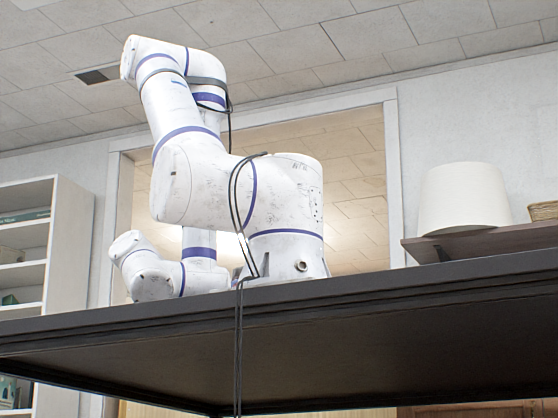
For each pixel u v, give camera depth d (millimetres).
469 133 3498
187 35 3407
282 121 3868
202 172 1655
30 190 4031
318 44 3474
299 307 1592
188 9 3235
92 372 2349
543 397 2569
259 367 2280
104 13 3260
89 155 4250
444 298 1473
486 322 1774
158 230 5673
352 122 4151
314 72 3689
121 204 4113
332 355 2119
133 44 2141
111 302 3926
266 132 3963
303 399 2871
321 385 2580
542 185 3313
